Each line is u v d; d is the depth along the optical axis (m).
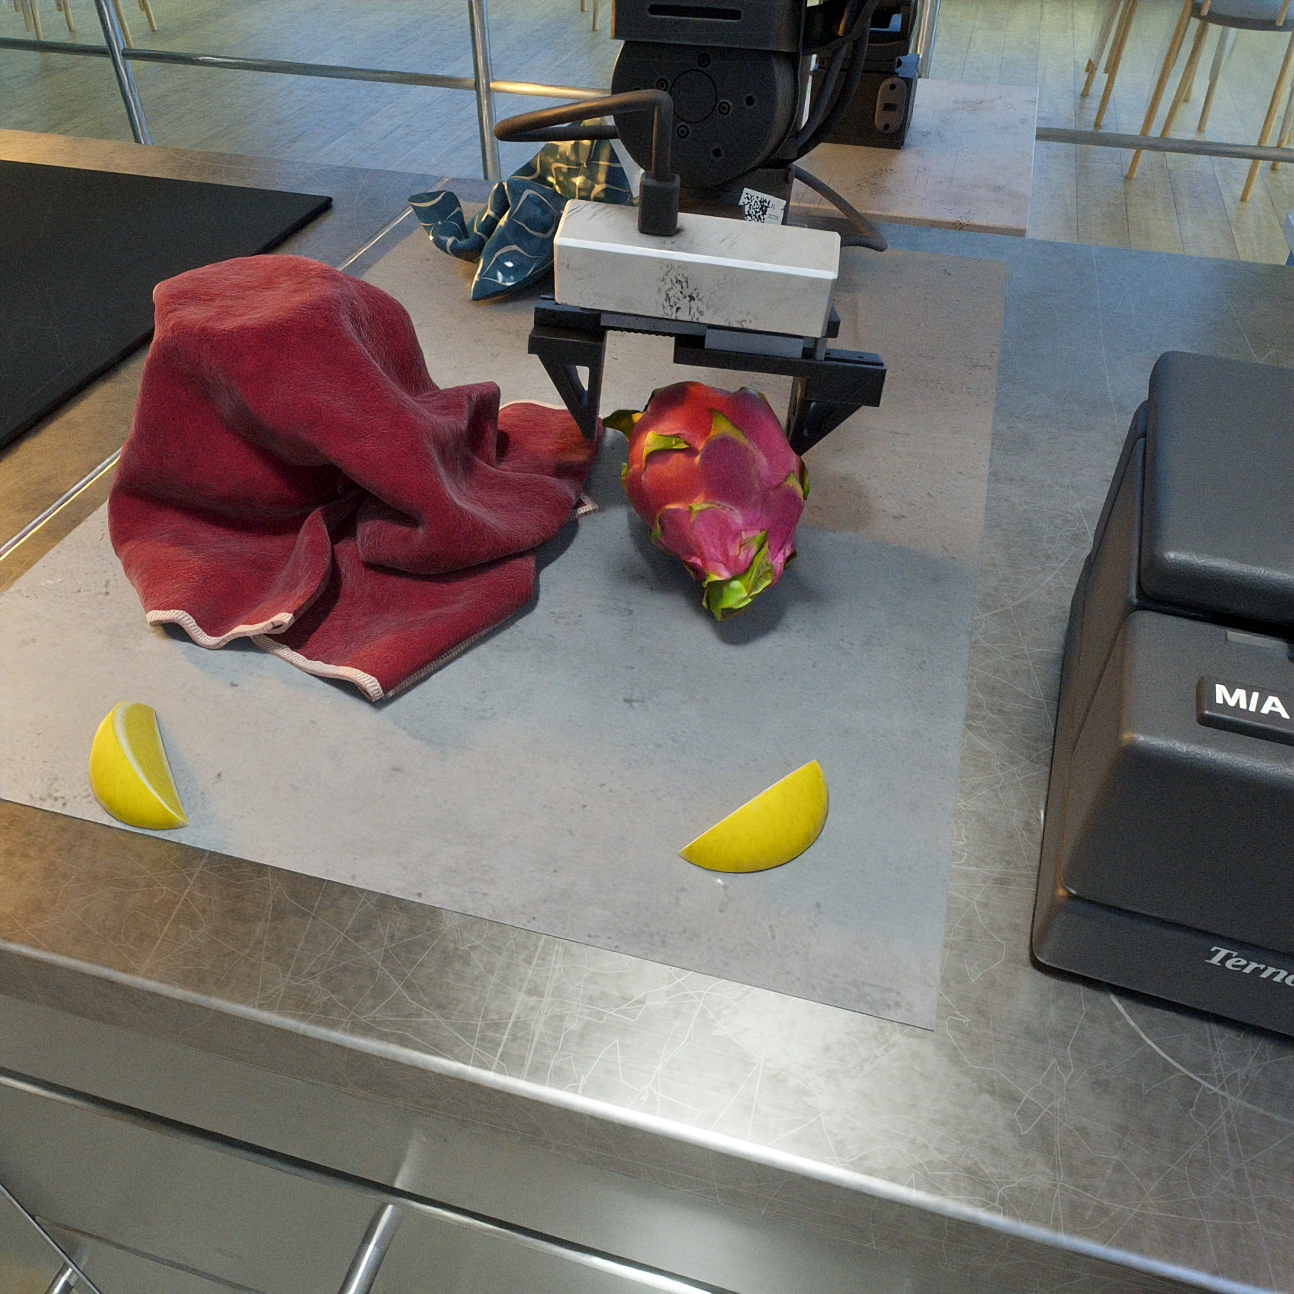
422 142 3.687
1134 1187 0.303
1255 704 0.283
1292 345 0.674
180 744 0.424
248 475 0.487
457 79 2.283
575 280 0.359
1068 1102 0.321
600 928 0.363
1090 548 0.520
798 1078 0.326
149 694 0.444
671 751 0.422
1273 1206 0.300
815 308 0.354
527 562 0.483
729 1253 0.368
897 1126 0.315
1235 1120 0.317
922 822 0.397
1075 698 0.393
